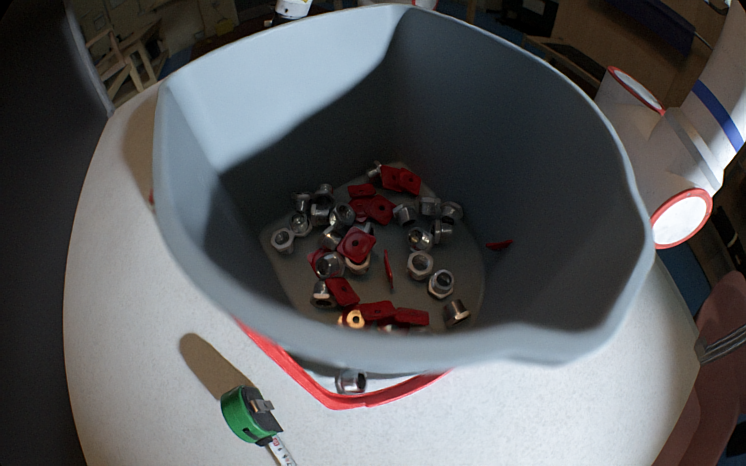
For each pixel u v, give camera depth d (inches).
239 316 3.11
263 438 9.01
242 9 140.28
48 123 12.63
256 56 9.30
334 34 10.40
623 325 12.39
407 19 10.89
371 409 11.32
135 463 8.20
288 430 10.69
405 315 12.13
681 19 18.16
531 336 2.93
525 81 8.15
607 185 5.15
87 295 13.55
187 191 5.54
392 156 18.10
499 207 12.41
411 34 11.41
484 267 14.47
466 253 15.09
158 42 119.60
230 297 3.24
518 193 10.77
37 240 10.91
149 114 25.96
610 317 2.94
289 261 14.98
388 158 18.07
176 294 14.04
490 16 146.47
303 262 14.95
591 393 10.67
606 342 2.77
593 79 48.80
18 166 8.13
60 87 13.91
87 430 8.25
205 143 10.31
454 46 9.88
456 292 13.97
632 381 10.47
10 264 6.73
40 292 10.09
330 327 3.08
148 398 10.64
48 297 11.02
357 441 10.52
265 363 12.33
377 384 11.92
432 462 9.89
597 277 4.28
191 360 12.12
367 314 12.40
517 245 10.91
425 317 12.23
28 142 9.36
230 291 3.28
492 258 13.55
